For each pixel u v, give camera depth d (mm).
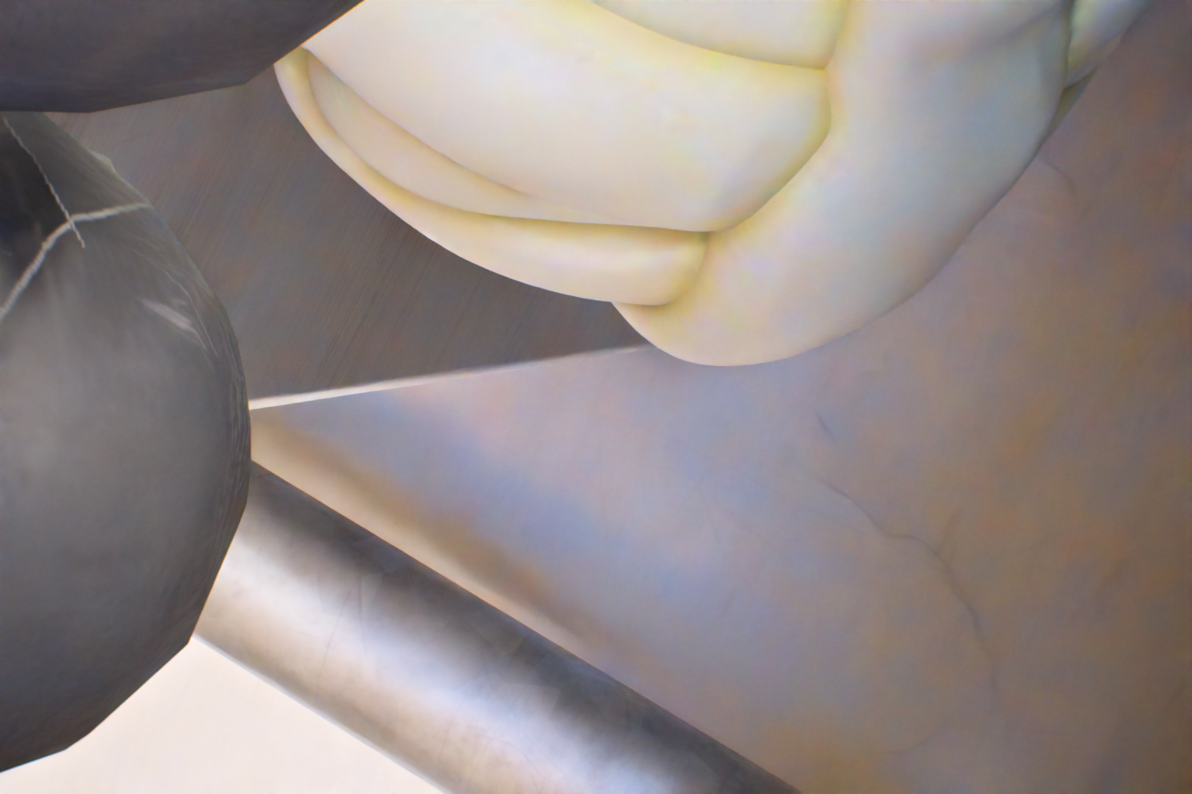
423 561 795
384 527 798
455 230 305
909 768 766
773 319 302
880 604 766
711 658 777
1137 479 748
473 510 791
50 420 108
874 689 767
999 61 281
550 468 786
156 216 116
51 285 109
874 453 764
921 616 763
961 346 758
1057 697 756
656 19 269
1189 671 747
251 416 806
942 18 267
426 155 291
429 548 795
